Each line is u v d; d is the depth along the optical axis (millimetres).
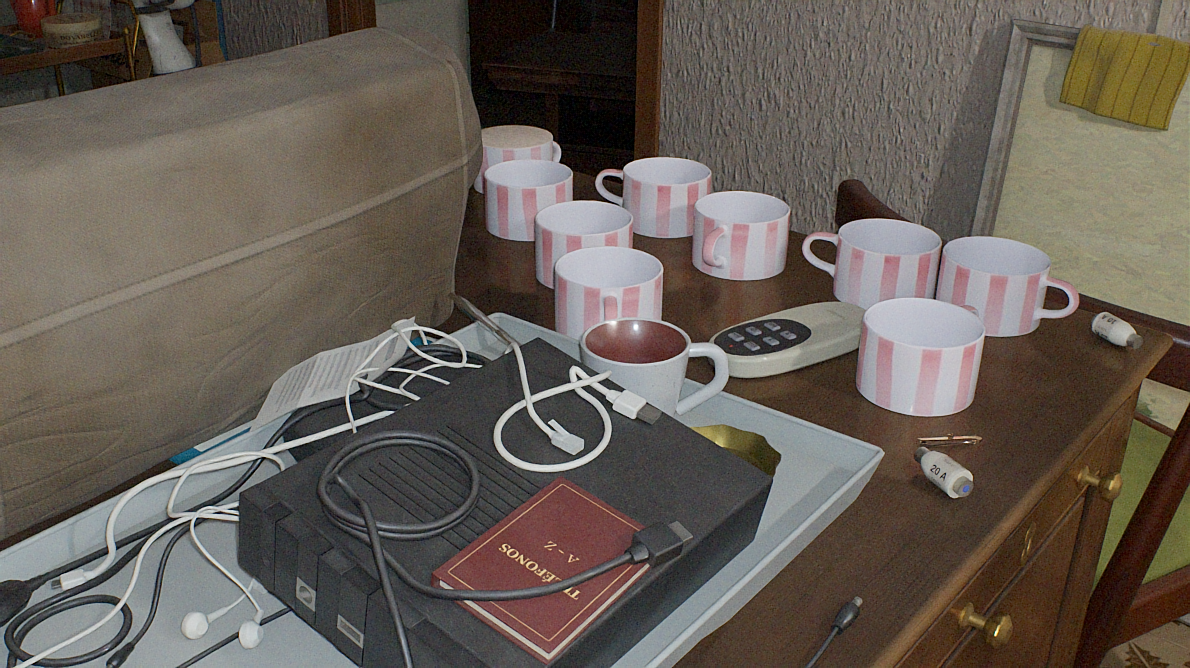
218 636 673
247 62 885
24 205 703
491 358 988
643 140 2739
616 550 637
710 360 1004
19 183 700
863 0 2290
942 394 925
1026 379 992
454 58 967
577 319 1027
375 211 896
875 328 990
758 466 831
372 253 909
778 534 768
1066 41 2035
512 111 5154
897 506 821
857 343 1033
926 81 2263
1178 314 2029
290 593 642
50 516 789
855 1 2301
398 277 958
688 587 692
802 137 2481
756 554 748
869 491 838
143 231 761
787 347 996
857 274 1102
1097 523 1130
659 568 645
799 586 741
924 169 2328
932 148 2302
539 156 1378
